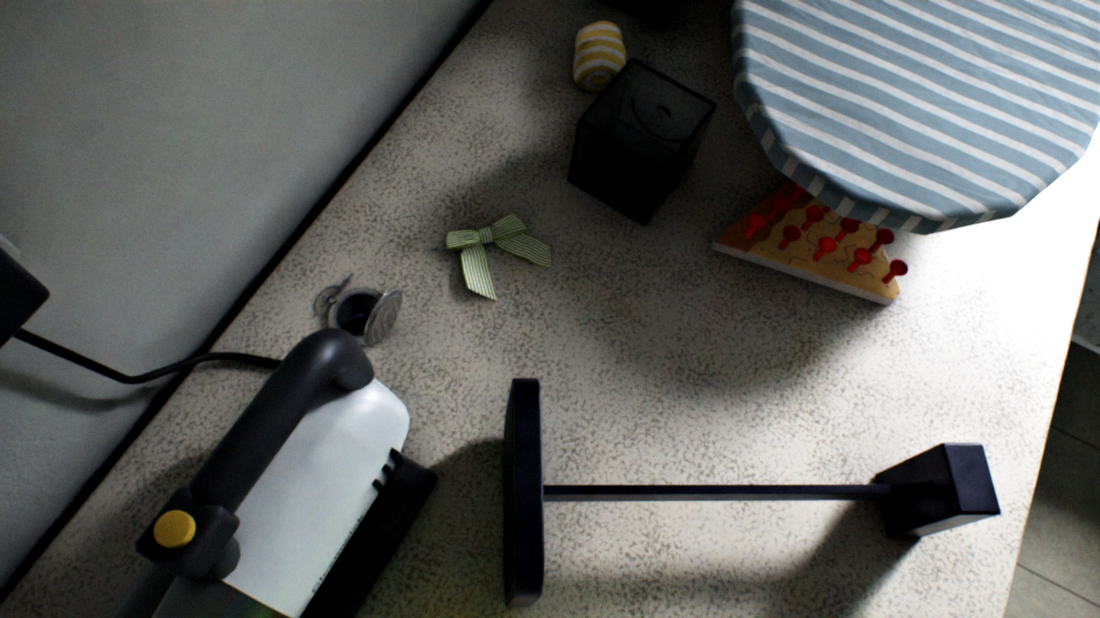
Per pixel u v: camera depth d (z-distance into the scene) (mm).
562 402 556
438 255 599
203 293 539
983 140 548
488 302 585
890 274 596
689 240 624
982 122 555
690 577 511
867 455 557
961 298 621
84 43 353
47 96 349
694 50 713
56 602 474
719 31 726
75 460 496
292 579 412
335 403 438
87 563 484
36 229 379
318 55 529
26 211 368
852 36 582
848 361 589
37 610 471
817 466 551
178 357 548
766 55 566
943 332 606
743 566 517
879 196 519
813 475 548
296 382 375
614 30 669
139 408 534
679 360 577
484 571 502
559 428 547
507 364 565
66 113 363
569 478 533
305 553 416
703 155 662
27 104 342
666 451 546
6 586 493
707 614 502
